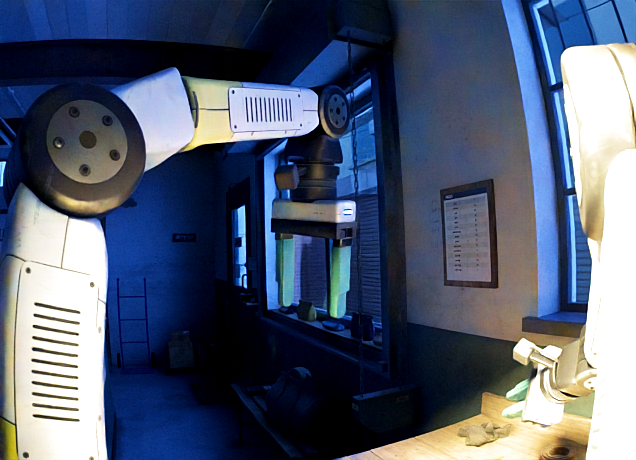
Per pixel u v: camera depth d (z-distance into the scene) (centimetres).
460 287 137.7
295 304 320.7
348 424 208.5
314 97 50.7
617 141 13.8
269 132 44.9
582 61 15.3
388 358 165.6
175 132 33.4
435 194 150.7
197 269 543.7
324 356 237.0
